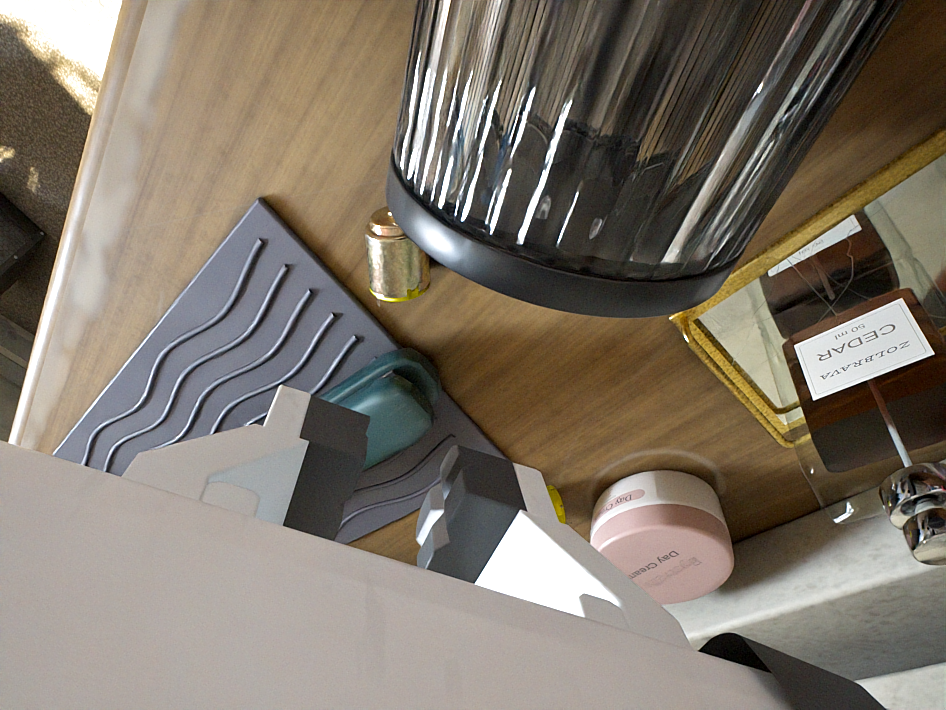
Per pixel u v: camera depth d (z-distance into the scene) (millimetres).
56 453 395
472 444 307
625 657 50
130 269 279
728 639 63
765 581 293
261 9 194
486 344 266
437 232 147
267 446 75
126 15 204
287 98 211
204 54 207
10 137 1017
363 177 225
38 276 1222
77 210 263
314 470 83
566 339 255
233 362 302
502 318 255
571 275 138
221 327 288
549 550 80
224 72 210
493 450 307
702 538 269
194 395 326
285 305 271
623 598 72
